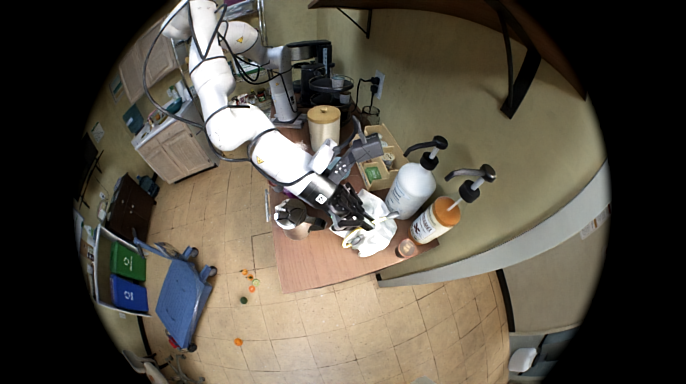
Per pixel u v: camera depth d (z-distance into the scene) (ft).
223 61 0.498
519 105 0.407
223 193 5.015
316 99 2.062
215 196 4.940
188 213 4.523
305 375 2.515
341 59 2.636
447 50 0.682
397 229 1.514
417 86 1.177
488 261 0.837
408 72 1.196
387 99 1.727
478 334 2.831
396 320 3.379
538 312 1.558
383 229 1.395
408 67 1.161
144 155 2.939
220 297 3.341
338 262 1.348
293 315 3.380
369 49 1.607
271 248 4.216
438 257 1.509
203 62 0.411
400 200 1.318
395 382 2.387
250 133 0.787
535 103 0.302
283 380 2.344
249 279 3.628
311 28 3.500
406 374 2.504
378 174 1.684
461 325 3.111
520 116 0.438
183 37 0.284
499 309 3.127
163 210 4.462
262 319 3.230
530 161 0.466
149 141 2.746
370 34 1.409
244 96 4.392
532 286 2.169
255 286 3.655
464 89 0.745
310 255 1.367
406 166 1.233
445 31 0.576
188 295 2.710
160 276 3.135
